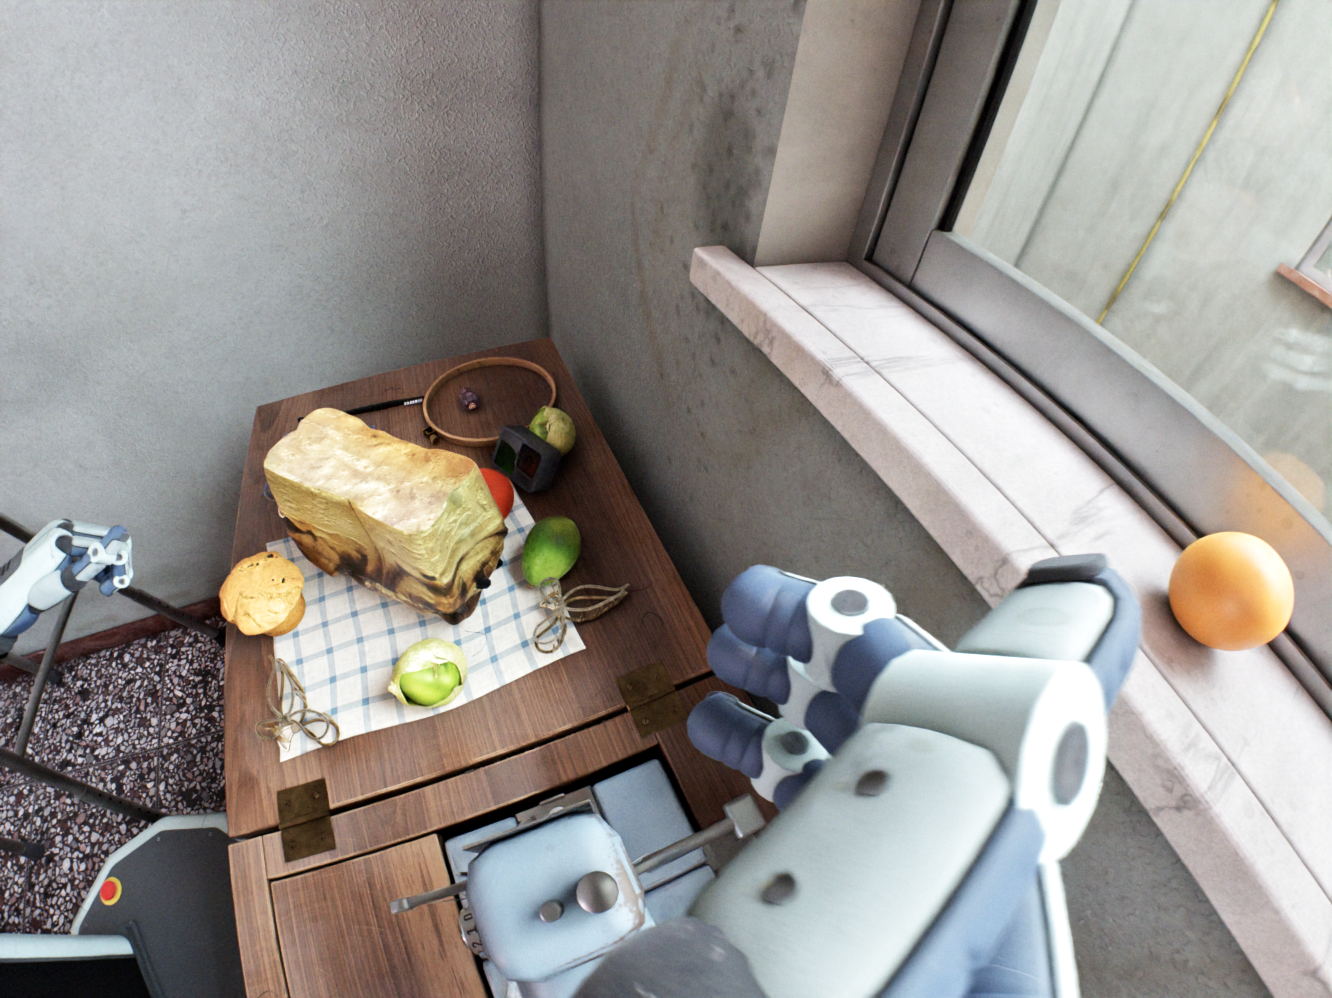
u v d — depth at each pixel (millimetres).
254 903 251
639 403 639
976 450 232
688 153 372
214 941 499
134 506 791
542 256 903
